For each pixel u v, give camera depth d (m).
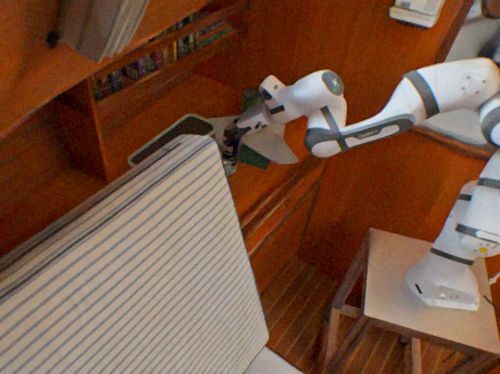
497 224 0.976
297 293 2.064
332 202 1.829
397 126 0.923
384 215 1.686
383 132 0.942
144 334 0.789
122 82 1.270
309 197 1.709
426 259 1.239
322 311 1.993
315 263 2.151
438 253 1.172
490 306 1.262
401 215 1.632
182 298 0.853
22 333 0.599
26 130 1.249
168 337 0.844
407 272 1.340
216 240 0.901
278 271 1.957
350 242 1.899
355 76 1.424
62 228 0.682
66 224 0.686
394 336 1.904
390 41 1.285
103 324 0.705
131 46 0.825
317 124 1.008
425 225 1.587
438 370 1.792
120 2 0.454
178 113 1.675
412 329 1.211
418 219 1.592
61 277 0.633
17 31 0.462
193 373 0.935
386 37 1.286
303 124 1.626
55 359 0.648
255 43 1.610
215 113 1.677
